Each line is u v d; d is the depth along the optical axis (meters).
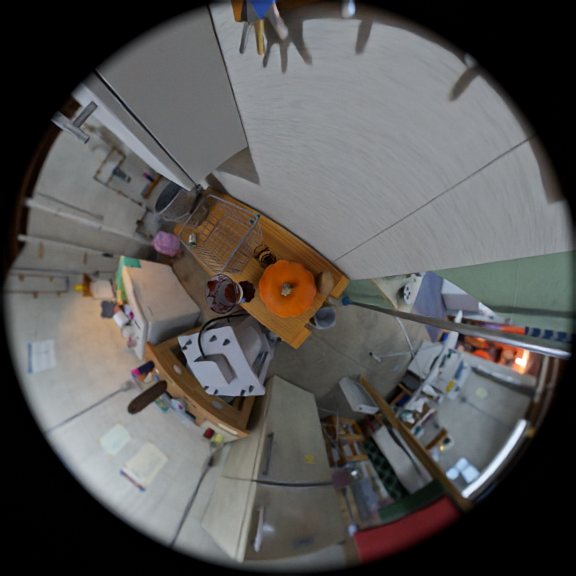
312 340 1.269
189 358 0.430
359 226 0.176
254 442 0.352
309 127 0.062
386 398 1.204
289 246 0.398
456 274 0.088
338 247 0.292
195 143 0.058
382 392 1.216
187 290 1.290
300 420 0.670
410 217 0.085
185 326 1.034
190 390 0.463
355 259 0.278
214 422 0.393
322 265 0.395
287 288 0.254
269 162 0.152
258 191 0.279
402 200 0.078
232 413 0.520
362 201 0.127
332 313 1.029
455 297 0.915
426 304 1.274
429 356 0.921
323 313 1.125
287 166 0.145
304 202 0.220
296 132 0.075
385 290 0.392
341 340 1.268
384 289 0.392
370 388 0.924
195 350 0.432
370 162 0.068
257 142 0.110
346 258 0.309
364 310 1.281
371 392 0.864
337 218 0.200
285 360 1.259
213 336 0.429
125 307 0.361
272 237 0.399
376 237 0.165
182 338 0.434
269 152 0.127
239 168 0.206
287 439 0.420
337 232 0.240
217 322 0.789
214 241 0.395
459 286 0.088
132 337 0.413
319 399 1.228
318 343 1.267
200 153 0.077
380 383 1.228
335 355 1.260
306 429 0.575
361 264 0.275
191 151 0.064
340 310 1.282
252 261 0.396
